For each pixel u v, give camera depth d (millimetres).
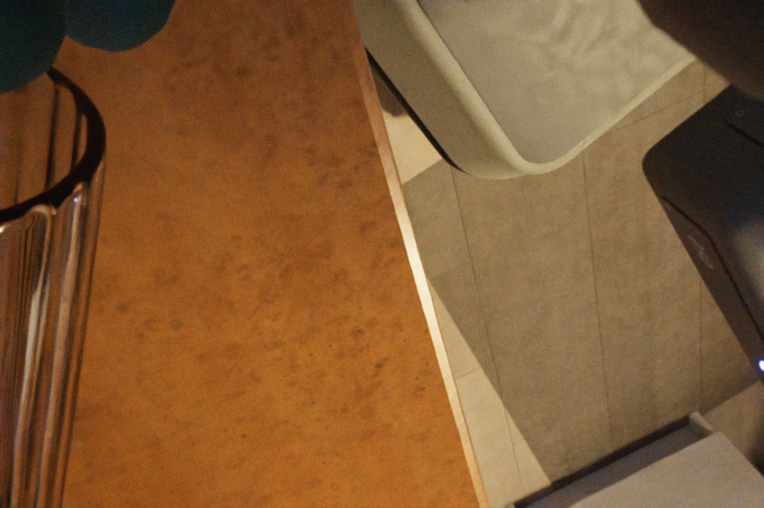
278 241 197
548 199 1275
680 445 1738
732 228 451
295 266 203
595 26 822
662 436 1758
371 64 839
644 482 1643
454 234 1243
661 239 1422
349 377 230
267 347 213
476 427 1514
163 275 190
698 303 1556
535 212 1280
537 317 1414
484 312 1359
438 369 242
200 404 215
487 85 811
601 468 1737
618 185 1314
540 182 1250
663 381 1652
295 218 195
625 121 1247
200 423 219
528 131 861
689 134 488
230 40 167
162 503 229
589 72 849
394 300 221
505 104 831
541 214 1287
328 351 222
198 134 175
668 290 1504
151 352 201
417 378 241
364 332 223
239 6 164
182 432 218
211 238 190
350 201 198
